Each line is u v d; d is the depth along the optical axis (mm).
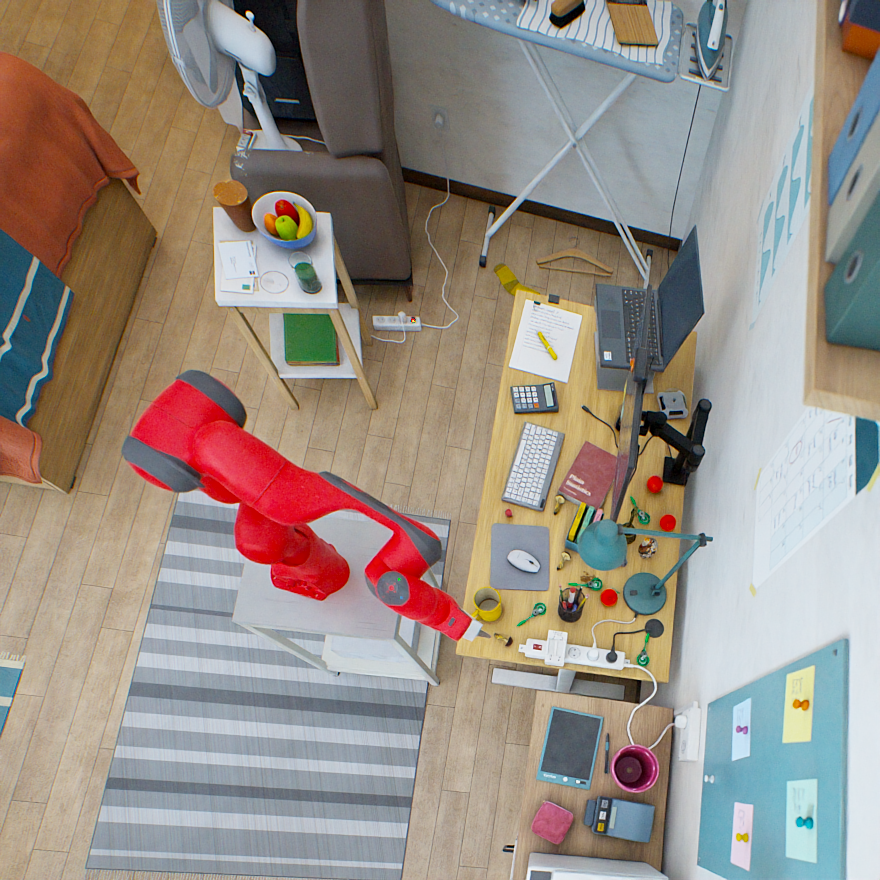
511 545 1588
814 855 719
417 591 978
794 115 1235
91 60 2465
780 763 857
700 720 1352
